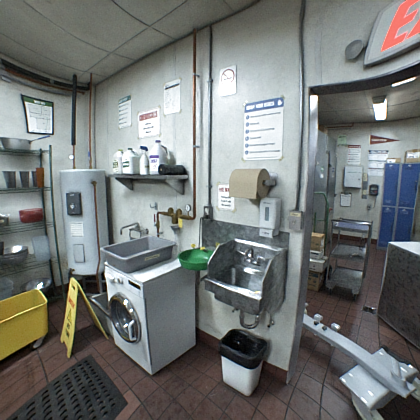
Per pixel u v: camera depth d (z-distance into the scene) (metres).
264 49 1.448
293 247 1.475
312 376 1.645
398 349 1.966
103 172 2.642
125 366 1.733
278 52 1.392
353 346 1.686
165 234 2.276
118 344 1.934
